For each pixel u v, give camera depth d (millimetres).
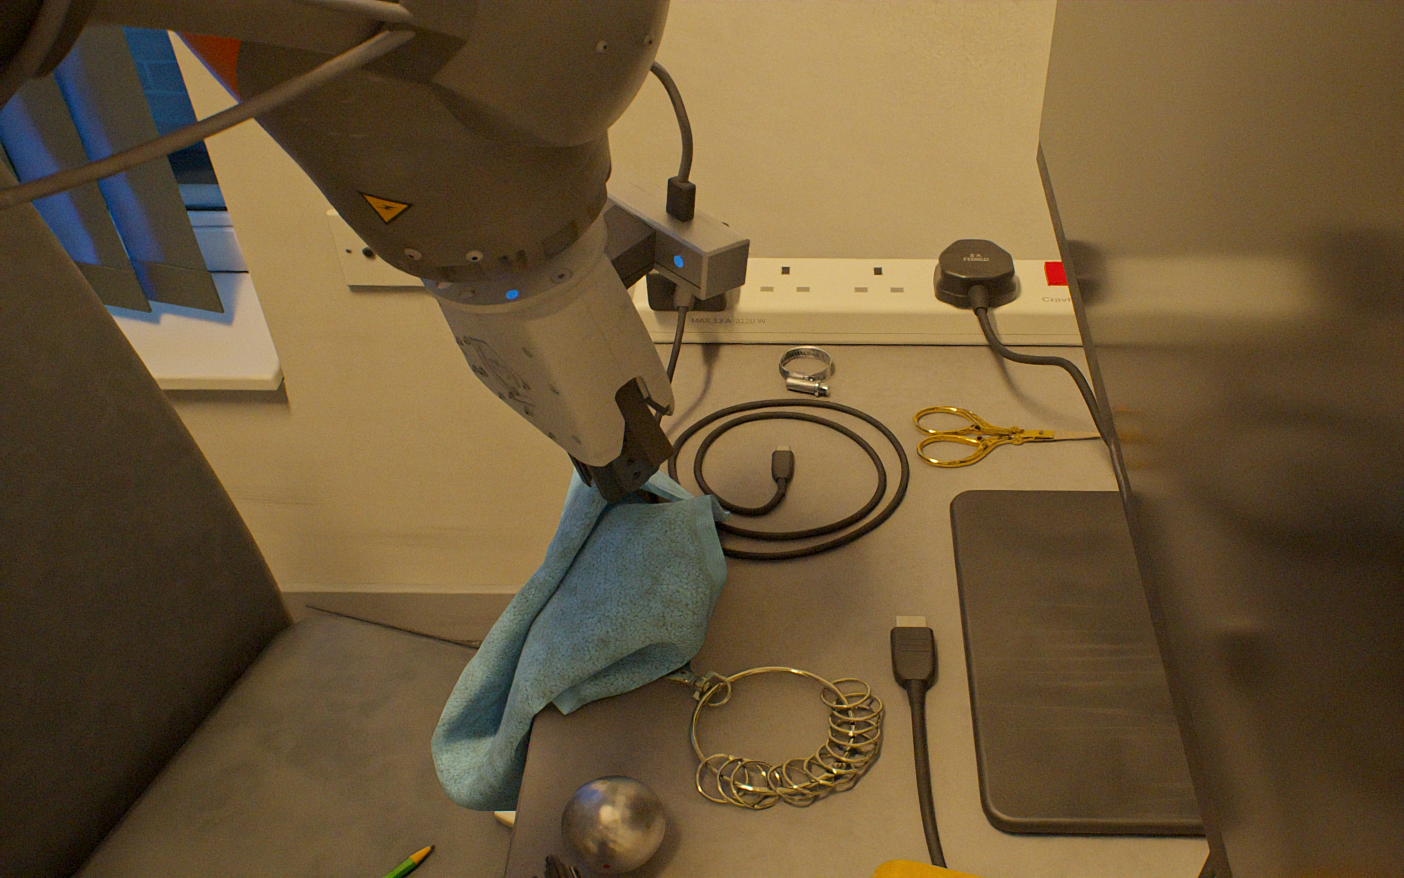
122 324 1425
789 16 999
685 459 796
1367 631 329
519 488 1493
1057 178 750
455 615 1621
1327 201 357
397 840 892
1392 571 316
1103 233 631
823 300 864
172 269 1371
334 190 466
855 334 874
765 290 873
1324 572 357
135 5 306
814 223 1106
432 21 337
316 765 937
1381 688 321
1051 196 772
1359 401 335
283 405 1412
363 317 1332
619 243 580
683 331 803
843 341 878
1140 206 560
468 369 1376
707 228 579
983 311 832
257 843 890
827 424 817
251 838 893
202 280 1369
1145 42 554
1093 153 655
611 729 647
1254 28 417
